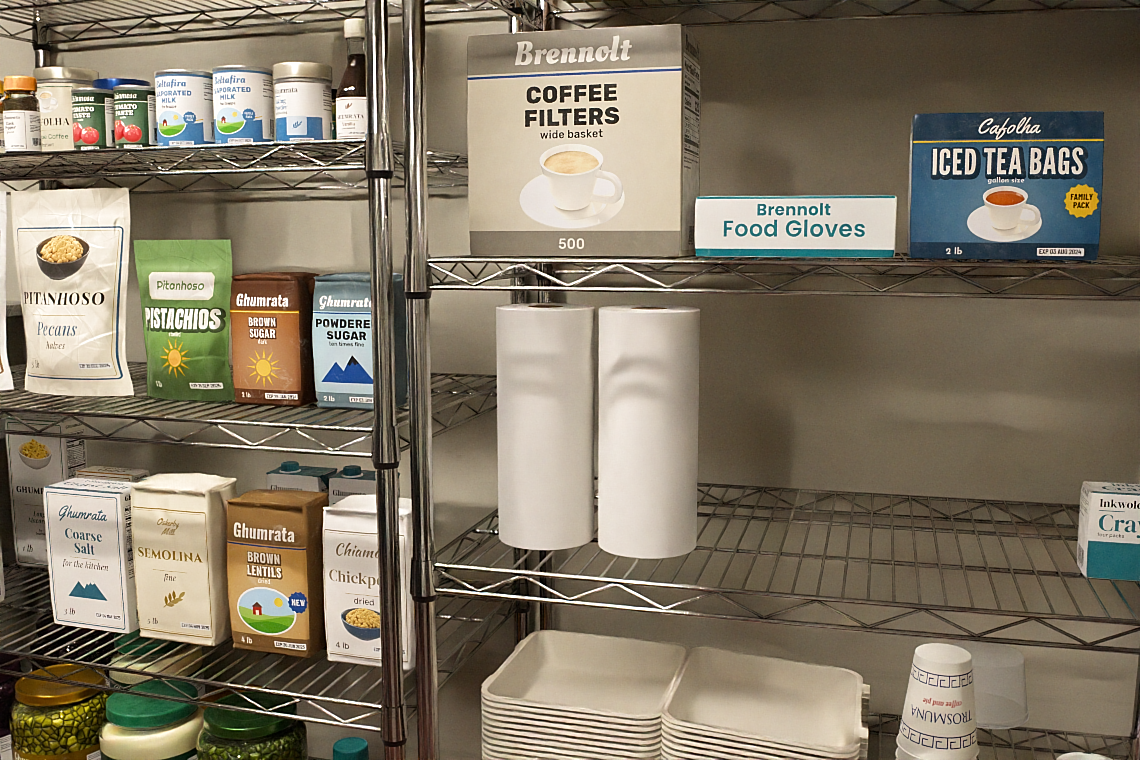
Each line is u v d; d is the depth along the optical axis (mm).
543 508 1251
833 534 1571
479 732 1774
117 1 1633
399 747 1248
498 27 1613
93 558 1471
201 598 1420
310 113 1282
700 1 1498
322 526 1407
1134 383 1432
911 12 1451
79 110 1370
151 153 1341
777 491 1586
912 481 1530
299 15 1679
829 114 1498
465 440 1713
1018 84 1425
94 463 1921
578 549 1265
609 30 1172
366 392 1320
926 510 1530
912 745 1172
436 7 1636
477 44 1215
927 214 1115
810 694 1381
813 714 1326
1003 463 1492
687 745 1224
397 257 1706
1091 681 1495
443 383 1711
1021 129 1079
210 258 1395
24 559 1768
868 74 1477
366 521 1346
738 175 1544
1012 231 1094
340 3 1678
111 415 1308
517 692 1380
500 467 1282
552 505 1252
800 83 1503
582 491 1269
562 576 1170
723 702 1347
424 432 1186
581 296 1631
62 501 1474
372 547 1340
